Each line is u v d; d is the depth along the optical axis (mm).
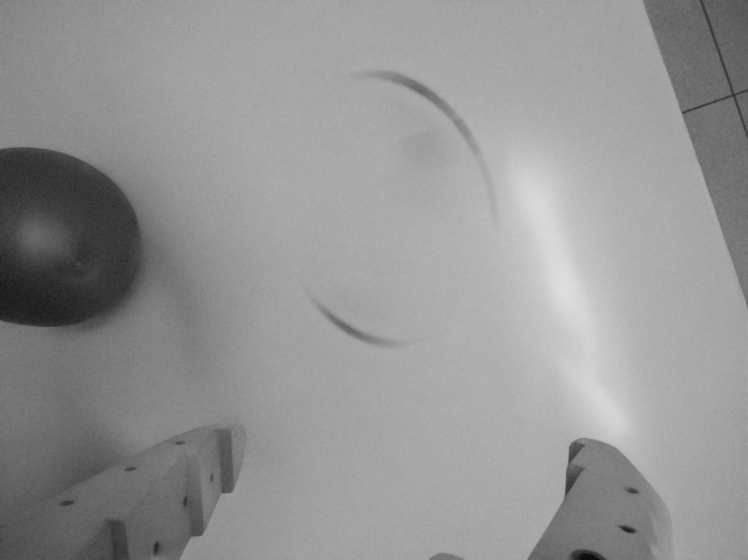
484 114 209
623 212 210
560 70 209
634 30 209
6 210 145
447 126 210
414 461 211
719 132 944
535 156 209
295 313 211
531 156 209
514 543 211
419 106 209
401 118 210
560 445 211
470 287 210
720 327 210
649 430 211
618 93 209
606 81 209
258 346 211
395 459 211
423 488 211
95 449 212
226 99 210
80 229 151
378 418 211
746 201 945
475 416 211
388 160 210
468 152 210
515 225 210
